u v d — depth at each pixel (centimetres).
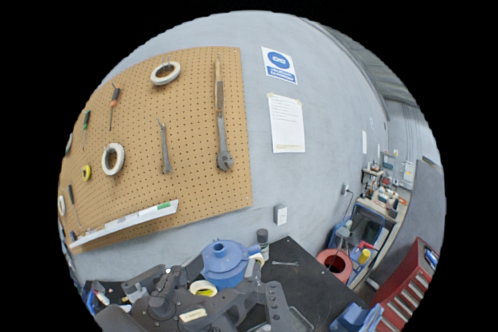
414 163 131.2
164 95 22.9
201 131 35.7
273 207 65.1
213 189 46.0
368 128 94.1
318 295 39.3
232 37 15.7
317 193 78.2
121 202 29.4
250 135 45.7
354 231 163.7
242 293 7.2
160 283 6.4
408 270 22.9
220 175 45.2
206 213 48.4
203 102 31.0
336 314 27.9
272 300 6.4
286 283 48.8
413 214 38.7
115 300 21.5
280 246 71.5
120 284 33.9
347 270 66.9
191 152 37.2
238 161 46.0
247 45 21.6
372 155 123.8
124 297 26.6
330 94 51.3
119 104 13.2
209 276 30.3
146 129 25.8
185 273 10.4
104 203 24.3
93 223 21.2
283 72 35.6
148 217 29.5
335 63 37.1
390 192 139.4
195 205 45.1
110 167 22.3
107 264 29.8
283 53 28.4
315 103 50.4
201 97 29.7
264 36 17.9
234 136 41.3
